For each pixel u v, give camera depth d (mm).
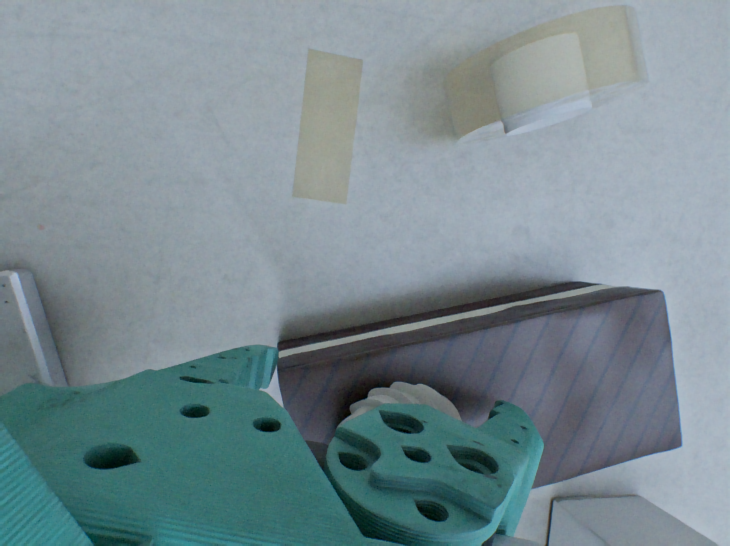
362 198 164
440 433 58
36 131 143
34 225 145
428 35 165
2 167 142
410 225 168
